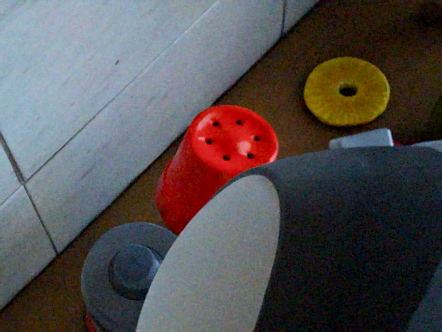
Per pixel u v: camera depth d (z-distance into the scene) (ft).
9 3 1.619
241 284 0.543
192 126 2.070
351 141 1.359
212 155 2.025
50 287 2.482
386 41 2.617
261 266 0.539
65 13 1.774
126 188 2.598
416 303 0.481
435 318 0.482
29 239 2.336
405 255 0.501
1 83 1.768
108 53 2.007
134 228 1.621
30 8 1.677
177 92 2.422
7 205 2.123
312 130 2.535
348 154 0.604
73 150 2.192
